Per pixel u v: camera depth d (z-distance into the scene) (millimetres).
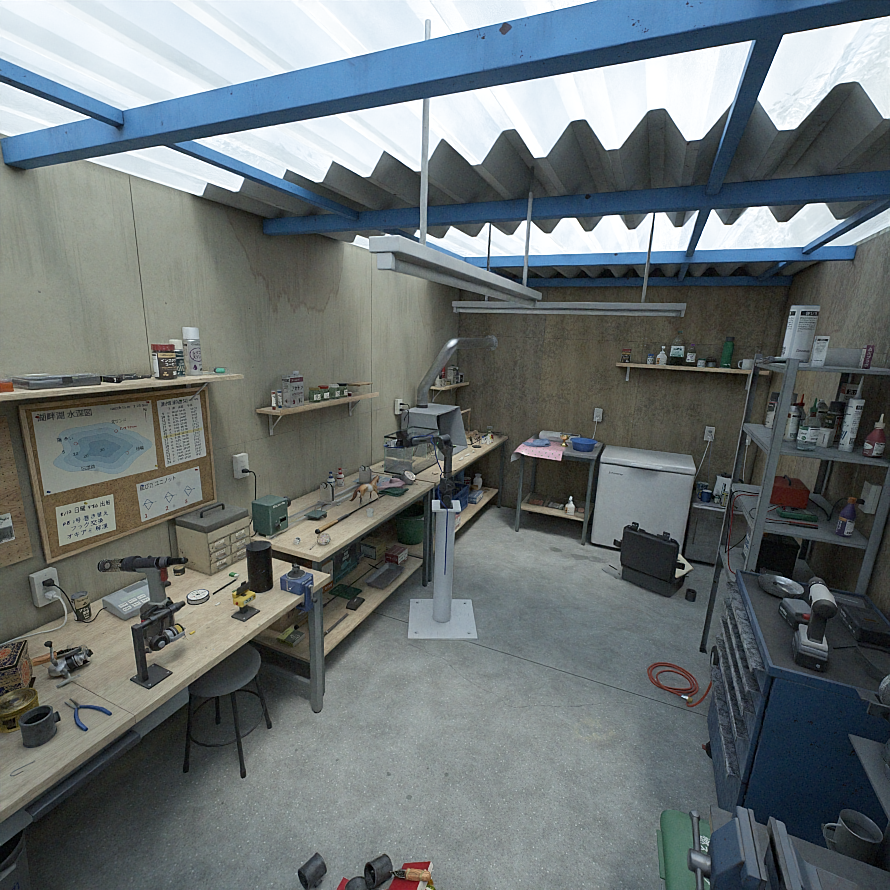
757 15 677
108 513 1866
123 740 1323
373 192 1994
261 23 900
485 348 4836
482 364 4886
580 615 3174
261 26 903
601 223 2428
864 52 1008
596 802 1901
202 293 2137
